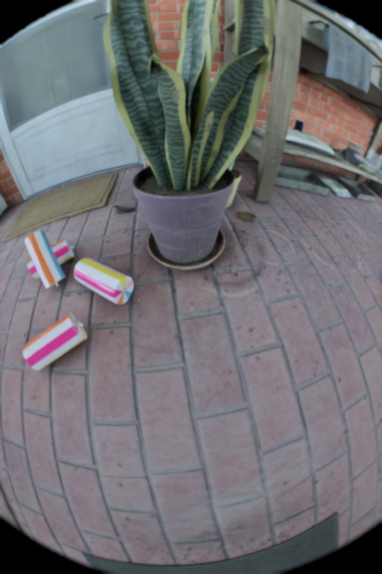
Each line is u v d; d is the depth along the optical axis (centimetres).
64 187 84.1
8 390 24.9
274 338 36.2
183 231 35.7
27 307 39.4
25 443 18.1
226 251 50.7
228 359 34.0
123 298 39.8
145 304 41.1
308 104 64.7
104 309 40.1
